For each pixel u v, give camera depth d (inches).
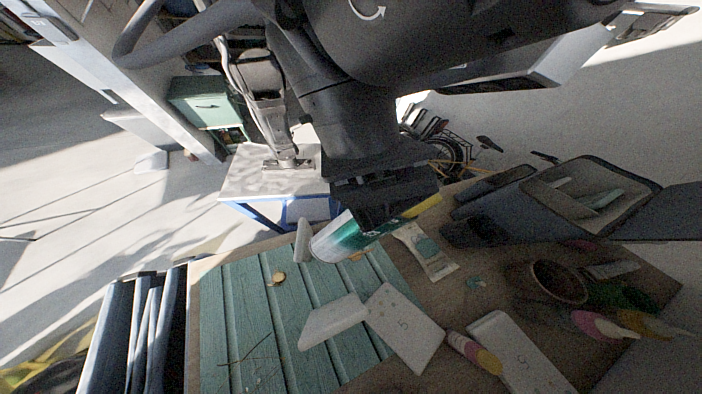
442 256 17.52
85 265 39.30
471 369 12.70
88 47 29.03
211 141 63.26
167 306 16.72
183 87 47.04
